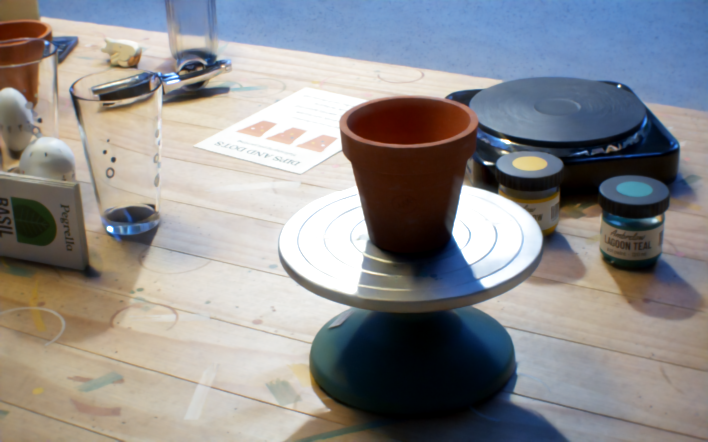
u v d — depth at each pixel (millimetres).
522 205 1216
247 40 4190
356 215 1040
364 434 967
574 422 970
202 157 1438
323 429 975
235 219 1297
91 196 1358
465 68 3884
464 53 4004
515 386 1016
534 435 957
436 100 1001
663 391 1001
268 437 968
